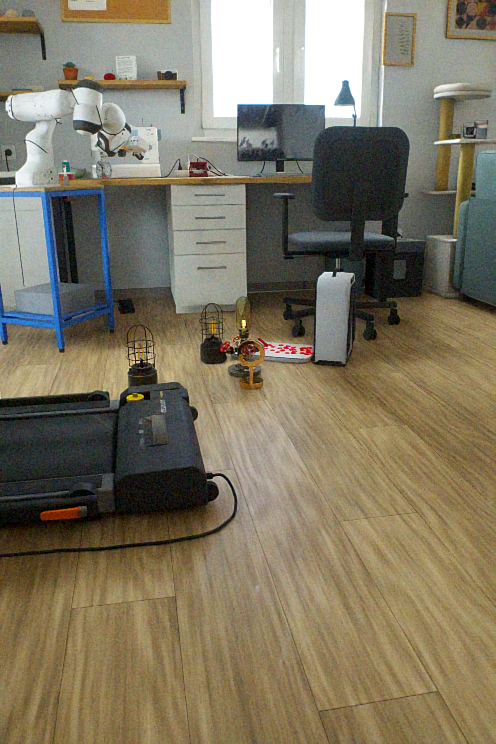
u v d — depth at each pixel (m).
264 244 3.959
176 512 1.426
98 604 1.121
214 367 2.483
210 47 3.596
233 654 1.000
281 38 3.650
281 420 1.947
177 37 3.494
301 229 3.971
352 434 1.837
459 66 3.828
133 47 3.470
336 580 1.180
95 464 1.494
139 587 1.167
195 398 2.145
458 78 3.850
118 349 2.754
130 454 1.447
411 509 1.425
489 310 3.431
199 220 3.233
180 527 1.365
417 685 0.933
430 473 1.593
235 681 0.946
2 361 2.598
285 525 1.368
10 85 3.417
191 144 3.690
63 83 3.286
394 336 2.913
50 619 1.083
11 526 1.374
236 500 1.440
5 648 1.015
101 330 3.092
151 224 3.793
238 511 1.427
